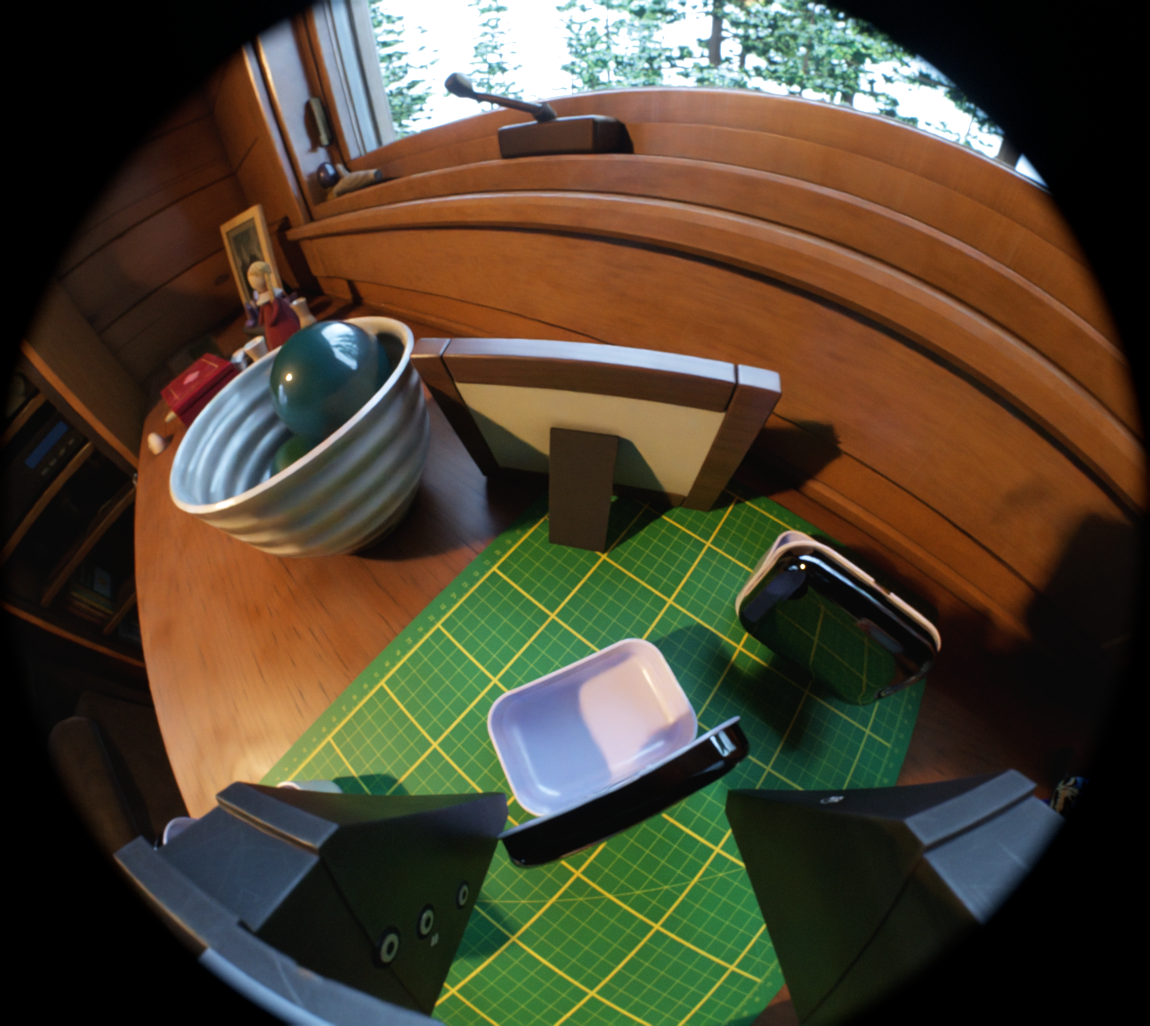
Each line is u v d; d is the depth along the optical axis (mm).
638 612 201
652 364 132
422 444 203
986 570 162
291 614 207
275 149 294
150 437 329
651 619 198
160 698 162
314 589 218
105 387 376
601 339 265
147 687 845
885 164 106
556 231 211
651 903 113
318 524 156
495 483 263
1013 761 111
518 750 158
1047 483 97
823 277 122
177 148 310
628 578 213
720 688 173
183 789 128
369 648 195
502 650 191
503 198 197
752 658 180
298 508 140
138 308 467
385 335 209
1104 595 81
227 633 197
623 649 176
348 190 352
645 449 185
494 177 216
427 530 242
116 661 705
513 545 229
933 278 103
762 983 78
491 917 110
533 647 192
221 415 180
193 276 551
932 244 93
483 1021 74
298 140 300
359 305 531
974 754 123
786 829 55
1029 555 121
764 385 124
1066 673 126
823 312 145
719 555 218
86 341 337
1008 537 129
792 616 133
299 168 335
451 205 222
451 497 258
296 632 200
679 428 162
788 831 54
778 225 135
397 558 230
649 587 209
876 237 110
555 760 157
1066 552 98
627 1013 77
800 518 231
